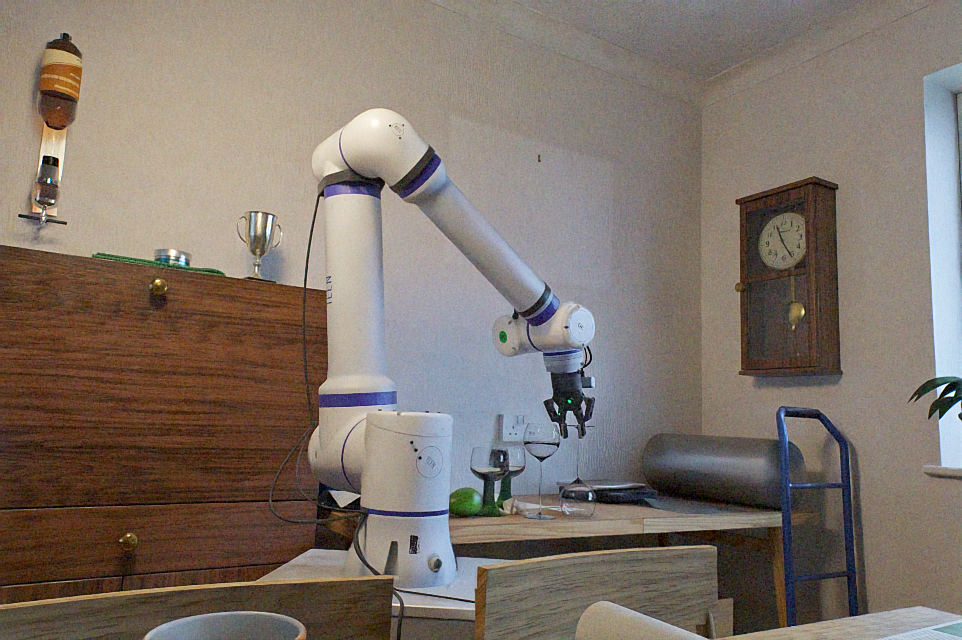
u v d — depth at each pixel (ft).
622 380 8.512
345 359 4.507
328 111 6.830
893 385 7.187
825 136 8.144
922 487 6.861
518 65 8.142
